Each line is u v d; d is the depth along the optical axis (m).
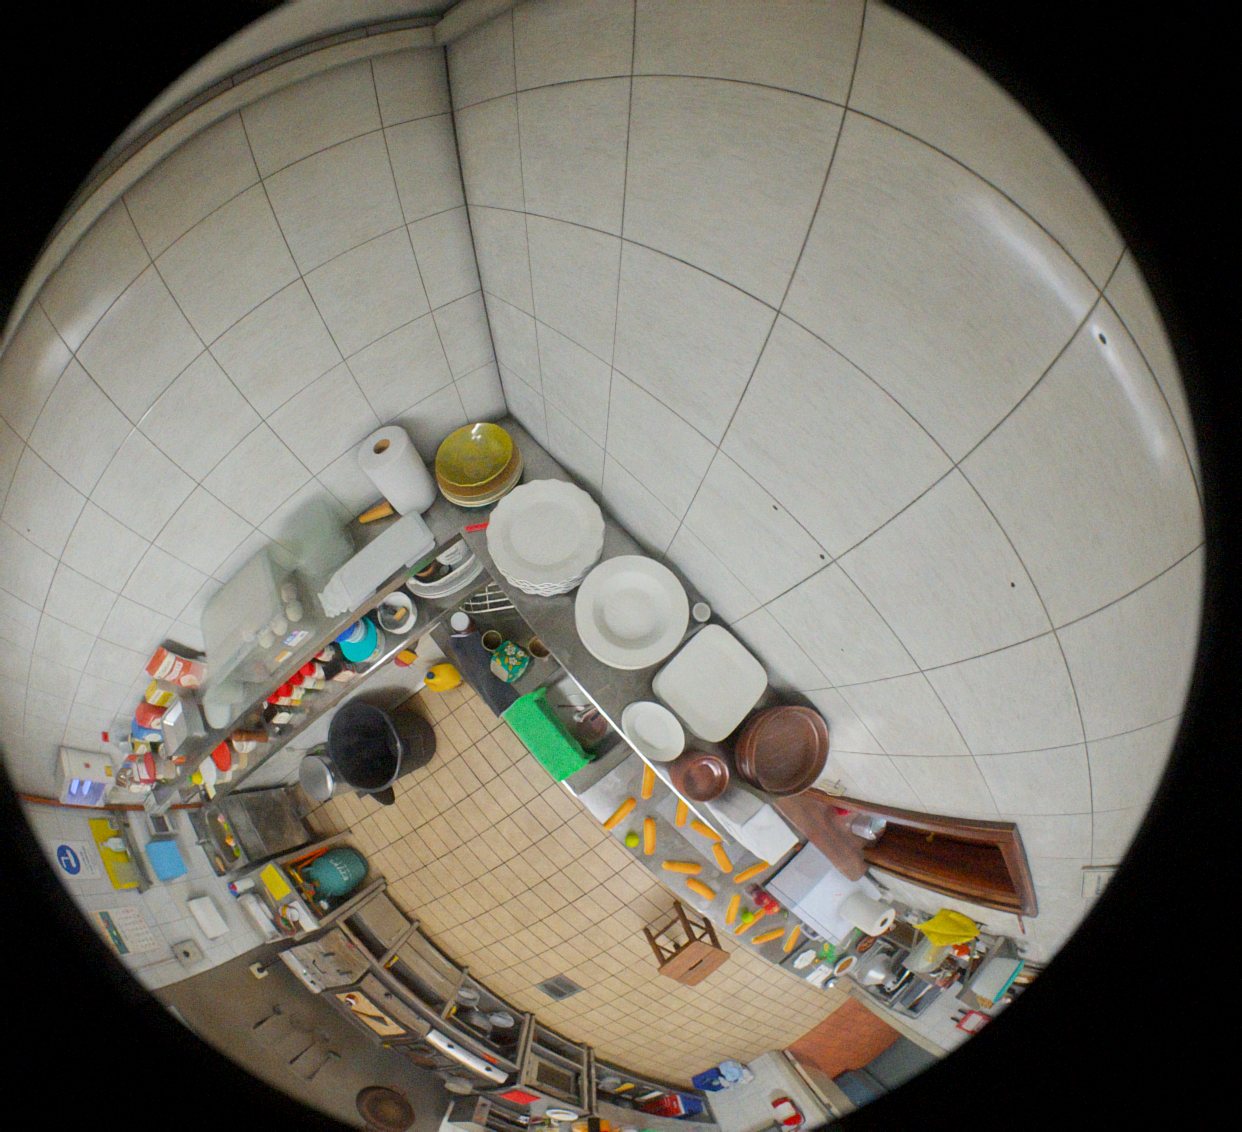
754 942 0.780
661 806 1.138
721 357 0.327
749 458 0.389
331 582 0.711
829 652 0.453
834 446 0.280
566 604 0.754
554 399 0.700
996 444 0.132
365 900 1.172
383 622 0.933
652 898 1.517
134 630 0.372
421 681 2.092
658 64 0.094
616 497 0.762
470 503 0.817
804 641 0.496
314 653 0.707
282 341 0.400
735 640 0.654
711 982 1.107
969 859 0.306
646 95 0.132
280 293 0.334
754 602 0.563
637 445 0.571
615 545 0.811
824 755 0.517
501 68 0.144
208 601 0.573
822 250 0.166
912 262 0.115
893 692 0.359
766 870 0.974
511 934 1.372
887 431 0.221
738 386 0.335
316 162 0.195
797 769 0.540
